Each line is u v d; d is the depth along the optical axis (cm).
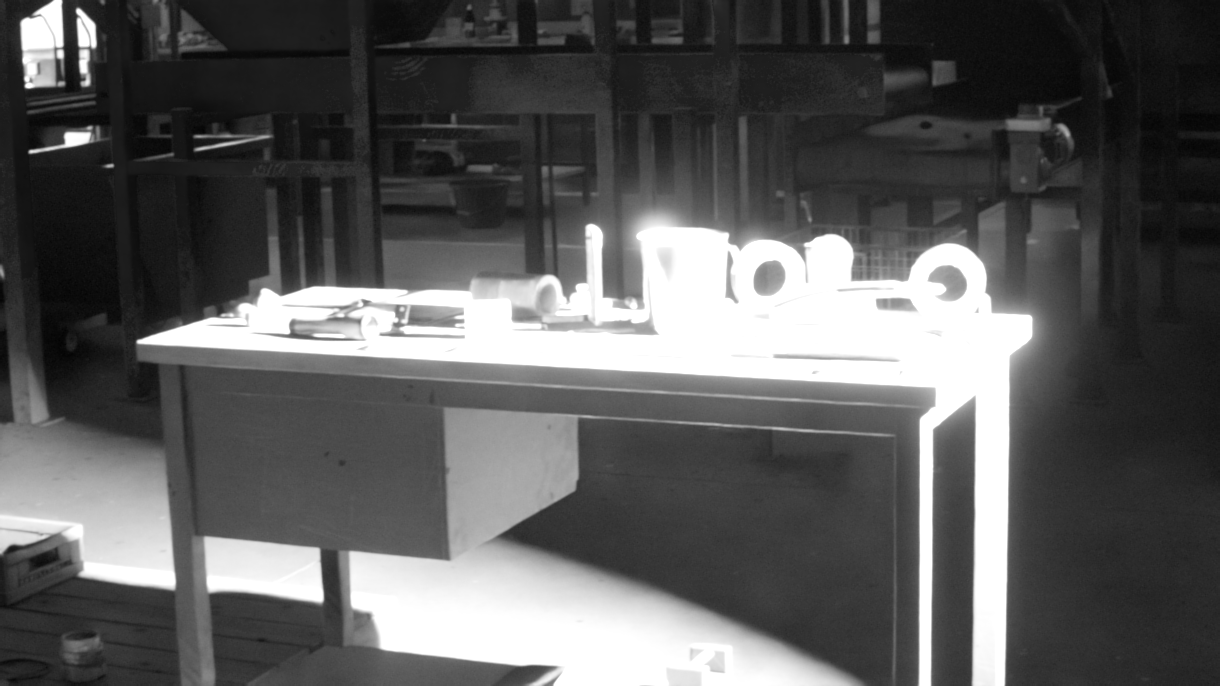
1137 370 784.3
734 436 702.5
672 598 533.3
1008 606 516.6
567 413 350.5
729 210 699.6
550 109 741.0
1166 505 600.5
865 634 500.4
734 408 338.8
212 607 486.4
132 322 781.1
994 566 377.3
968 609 515.7
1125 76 773.4
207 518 383.0
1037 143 668.0
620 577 552.2
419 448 363.0
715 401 339.8
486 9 1537.5
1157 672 465.6
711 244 363.5
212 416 378.7
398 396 362.5
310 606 486.3
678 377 338.7
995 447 373.6
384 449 365.8
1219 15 835.5
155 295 840.2
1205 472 634.9
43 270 854.2
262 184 904.7
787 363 341.7
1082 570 543.0
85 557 583.2
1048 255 1064.7
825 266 380.9
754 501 621.6
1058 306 921.4
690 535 588.7
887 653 486.5
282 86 781.5
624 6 1495.6
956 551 564.4
